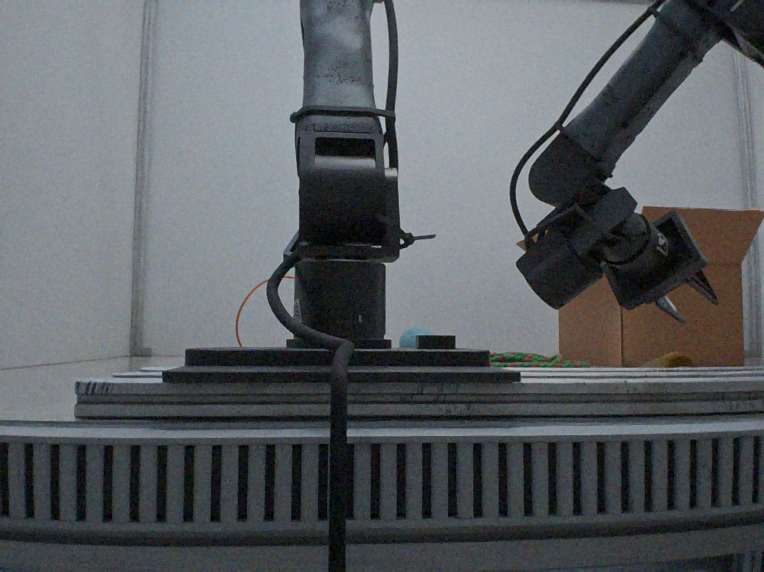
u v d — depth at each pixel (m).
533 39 1.555
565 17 1.567
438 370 0.361
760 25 0.590
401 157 1.504
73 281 1.060
